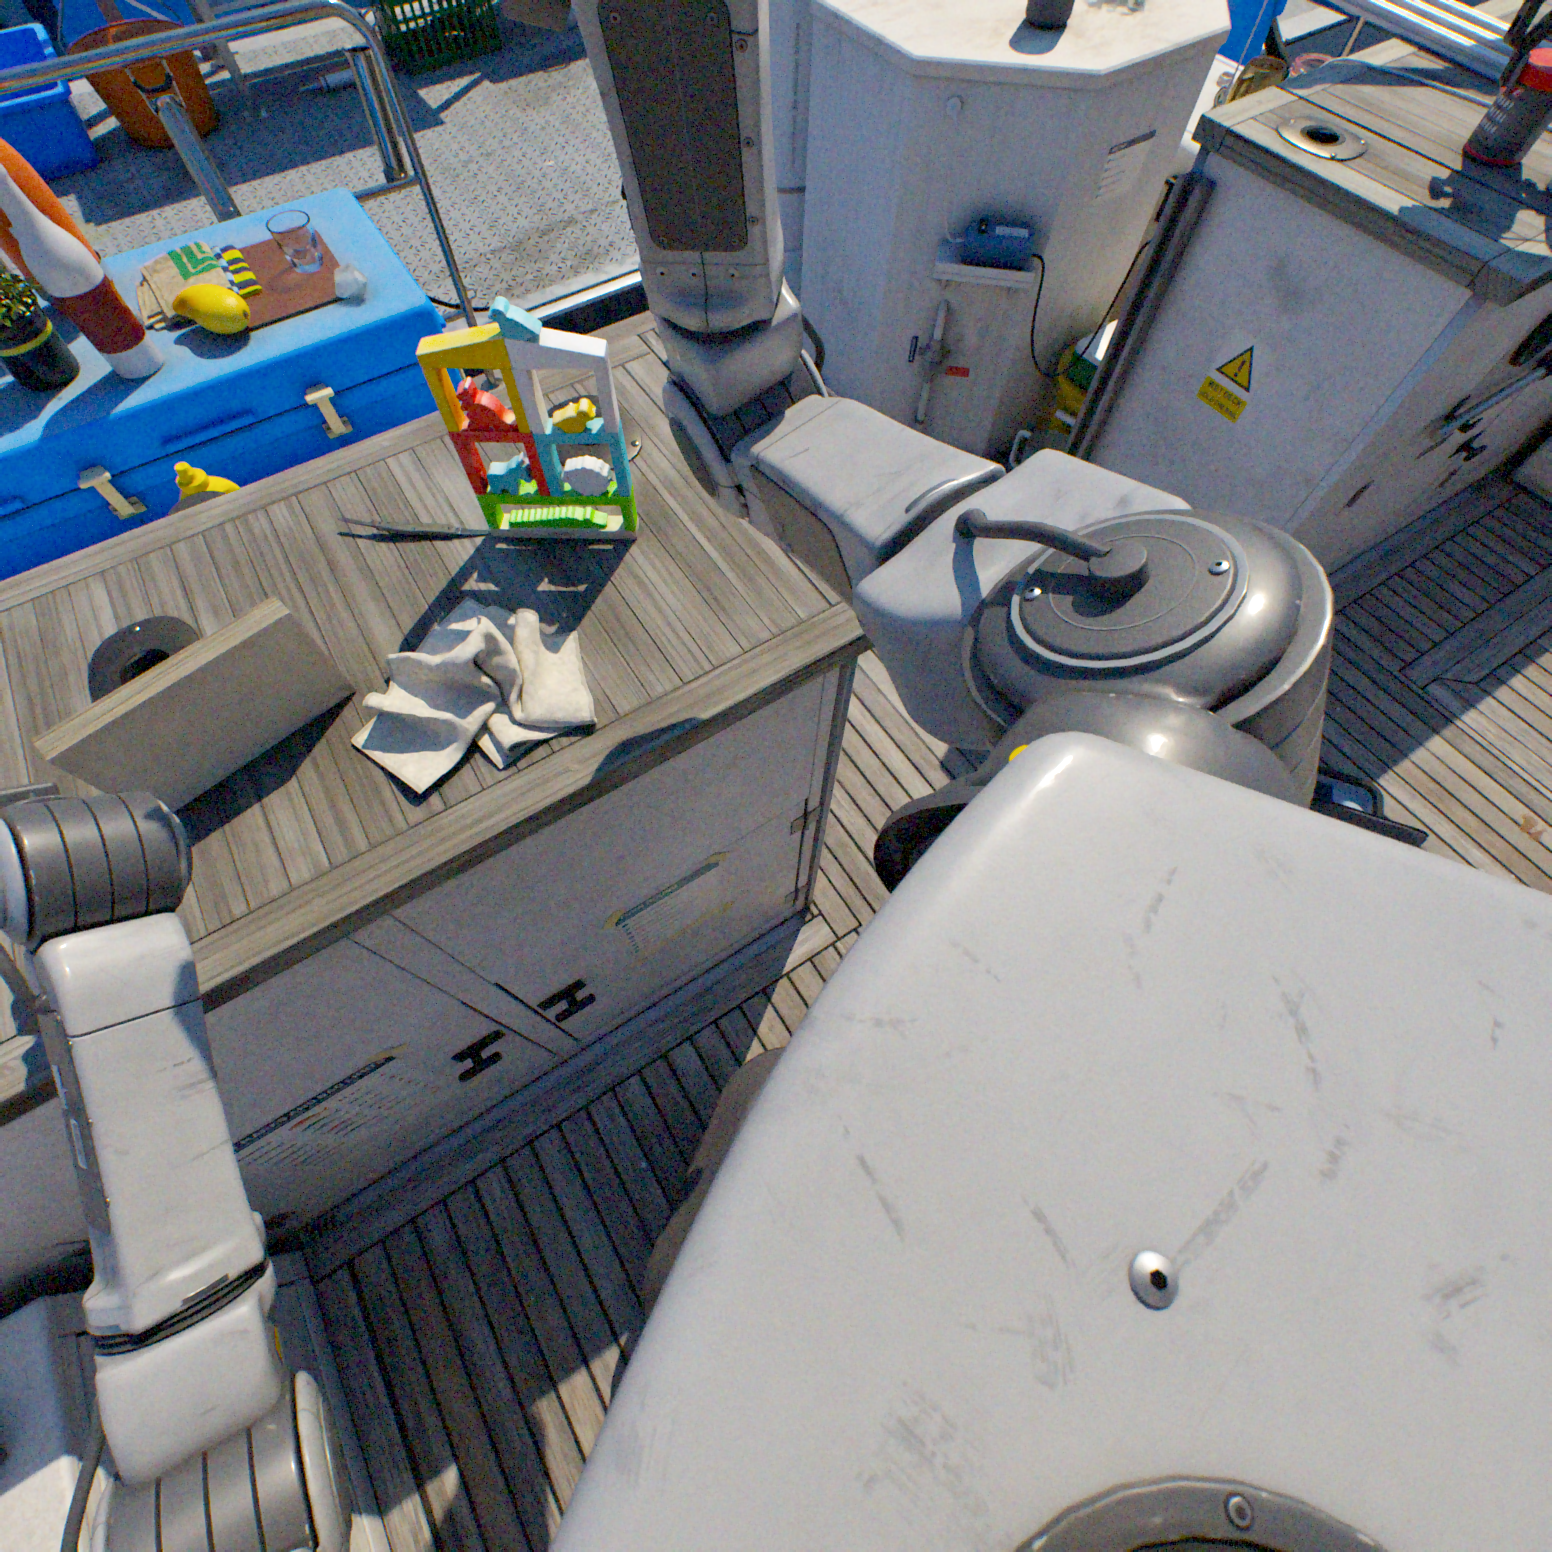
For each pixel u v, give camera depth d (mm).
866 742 1554
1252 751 185
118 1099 336
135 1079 342
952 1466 96
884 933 129
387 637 668
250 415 1273
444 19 2928
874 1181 111
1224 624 197
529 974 886
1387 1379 99
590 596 687
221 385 1229
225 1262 349
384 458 775
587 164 2653
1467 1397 98
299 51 3109
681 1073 1264
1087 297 1670
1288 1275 105
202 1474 322
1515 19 925
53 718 633
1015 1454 96
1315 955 125
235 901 556
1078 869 133
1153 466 1438
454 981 782
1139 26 1317
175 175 2657
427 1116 1092
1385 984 123
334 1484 341
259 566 709
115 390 1206
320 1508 326
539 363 561
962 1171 111
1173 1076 117
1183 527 218
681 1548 93
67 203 2583
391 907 576
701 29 245
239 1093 706
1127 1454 96
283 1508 319
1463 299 950
